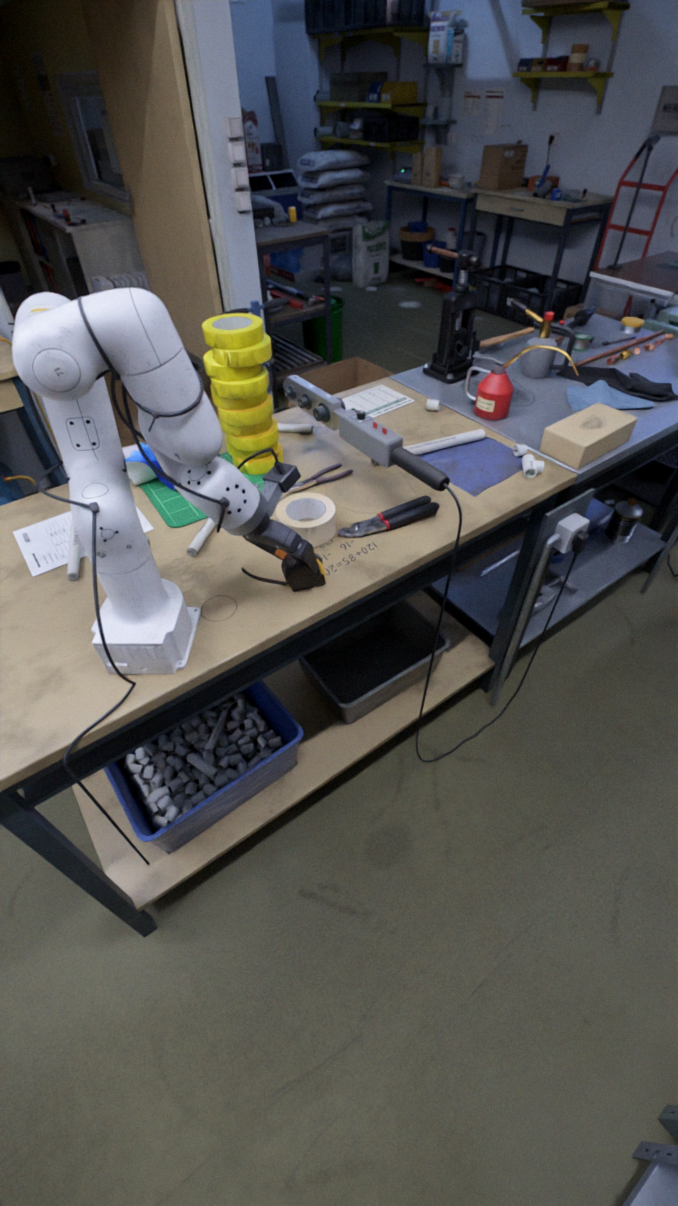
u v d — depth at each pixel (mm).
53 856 880
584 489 1388
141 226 3122
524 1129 1040
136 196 2992
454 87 4408
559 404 1425
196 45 2043
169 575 960
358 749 1455
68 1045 1141
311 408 1210
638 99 3440
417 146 4871
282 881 1376
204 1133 1042
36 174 4280
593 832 1452
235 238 2549
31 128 4440
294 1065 1115
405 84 4470
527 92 3969
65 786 826
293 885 1369
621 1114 1052
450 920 1307
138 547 699
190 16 1982
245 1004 1192
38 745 720
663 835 1443
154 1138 1037
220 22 2043
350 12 4461
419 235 4894
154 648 757
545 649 1912
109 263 3493
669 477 2239
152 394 570
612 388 1462
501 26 3905
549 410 1401
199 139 2297
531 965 1237
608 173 3778
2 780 688
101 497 646
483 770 1586
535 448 1262
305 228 2850
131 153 2802
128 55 2382
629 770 1579
